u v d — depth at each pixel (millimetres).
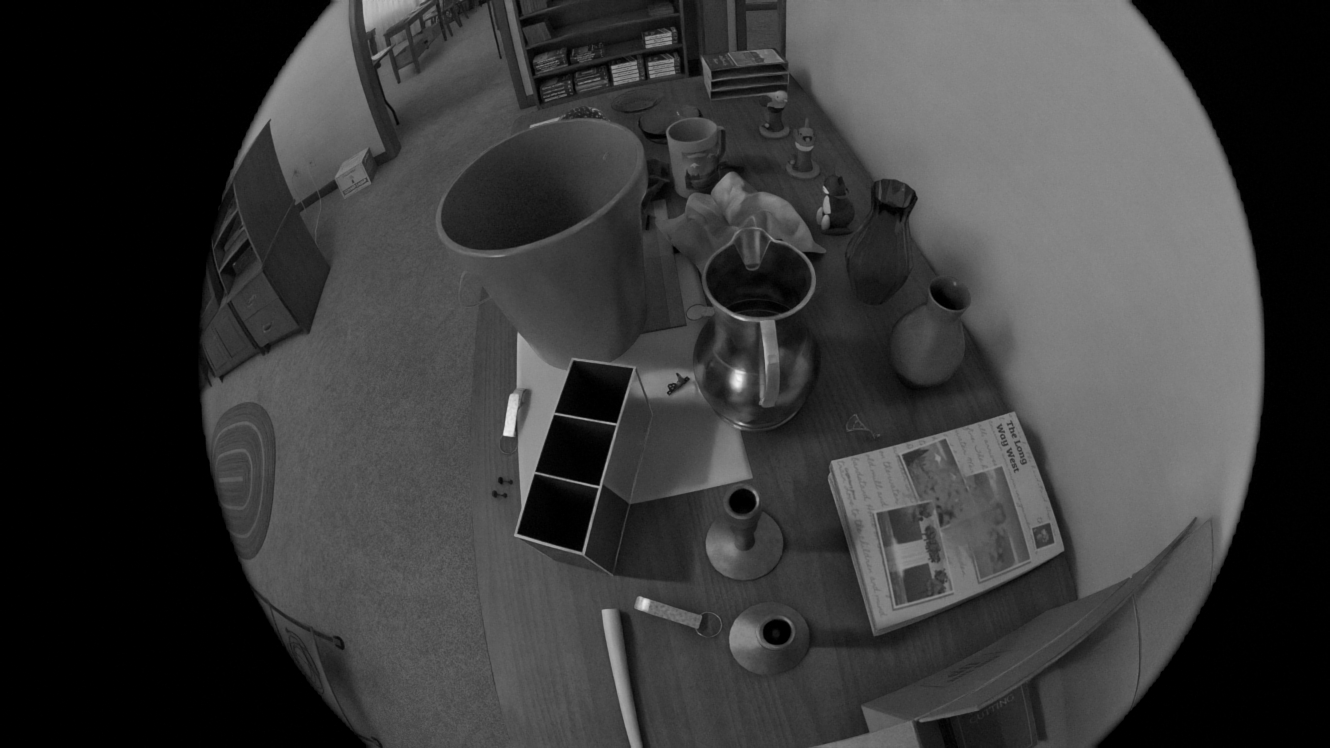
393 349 1685
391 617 1109
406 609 1132
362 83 2001
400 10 4600
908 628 503
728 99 1141
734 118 1084
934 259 828
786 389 570
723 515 589
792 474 622
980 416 652
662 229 860
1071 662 402
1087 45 314
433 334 1715
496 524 588
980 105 566
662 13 2234
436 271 1909
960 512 540
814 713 452
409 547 1254
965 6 492
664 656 499
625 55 2386
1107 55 291
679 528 588
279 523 1218
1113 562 436
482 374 718
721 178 951
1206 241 248
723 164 967
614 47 2454
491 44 3716
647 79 2561
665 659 497
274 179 1315
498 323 773
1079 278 476
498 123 2613
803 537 576
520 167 629
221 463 1291
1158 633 244
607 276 569
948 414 657
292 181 2167
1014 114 503
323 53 1565
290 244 1585
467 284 1847
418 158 2518
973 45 521
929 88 674
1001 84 503
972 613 502
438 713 938
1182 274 300
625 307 645
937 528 532
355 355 1677
